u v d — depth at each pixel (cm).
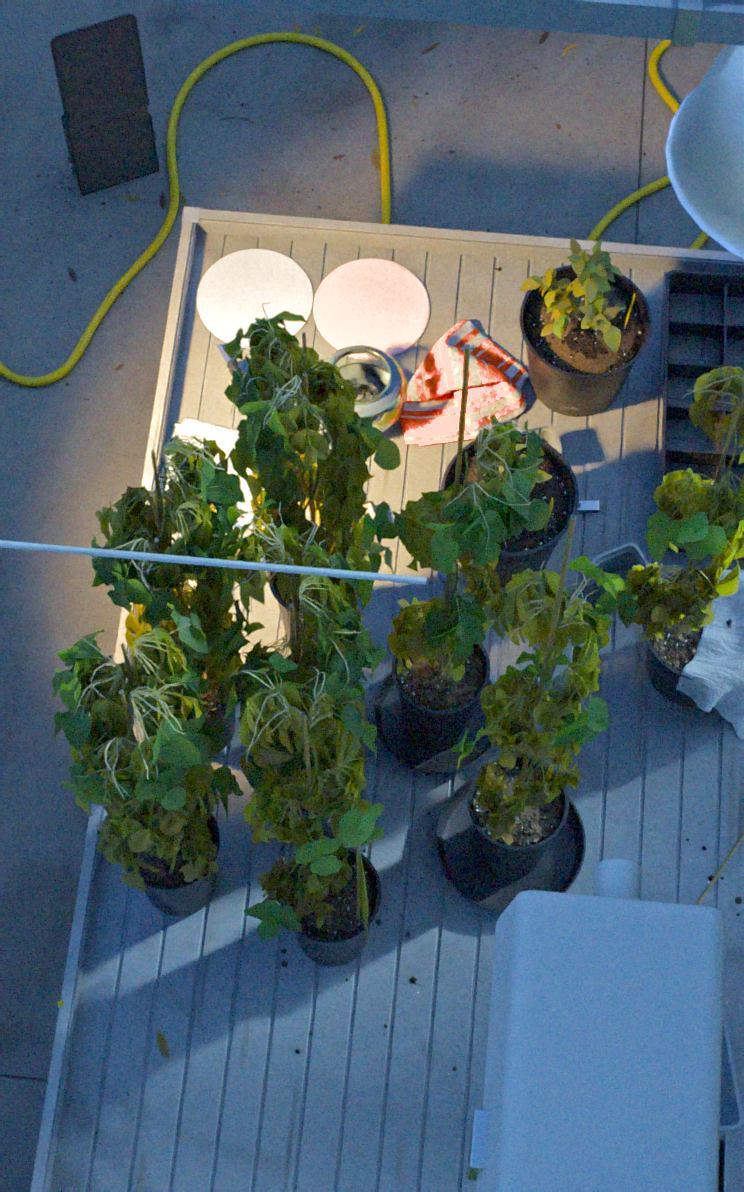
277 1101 344.0
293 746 346.9
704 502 309.2
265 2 181.3
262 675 281.4
